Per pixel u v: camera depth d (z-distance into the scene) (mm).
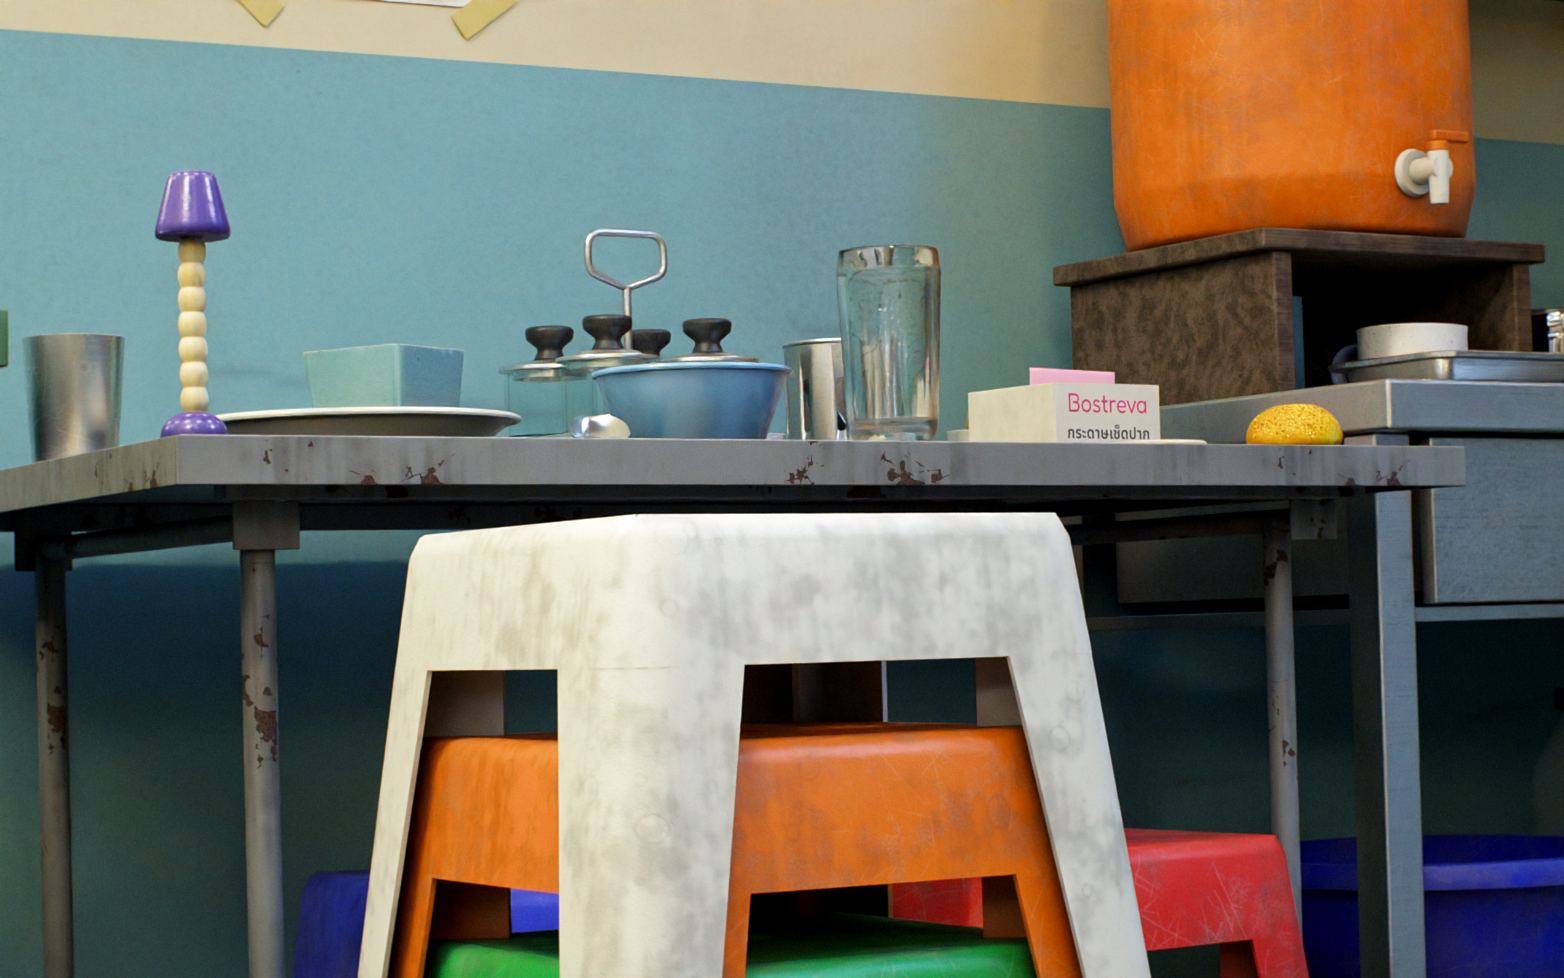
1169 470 2240
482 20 2687
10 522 2356
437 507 2531
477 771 1588
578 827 1462
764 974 1484
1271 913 2268
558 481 1999
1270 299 2662
